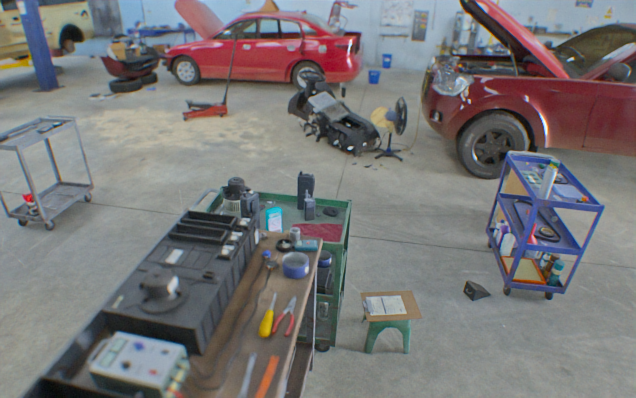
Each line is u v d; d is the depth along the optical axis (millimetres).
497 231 2990
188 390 974
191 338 1097
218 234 1475
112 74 6983
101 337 1168
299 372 1869
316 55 6930
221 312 1266
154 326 1102
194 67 7526
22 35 7229
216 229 1464
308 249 1605
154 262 1315
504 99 3788
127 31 10286
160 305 1123
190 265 1314
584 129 3804
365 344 2204
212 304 1187
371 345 2172
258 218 1867
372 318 2087
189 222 1521
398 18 9590
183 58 7471
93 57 11070
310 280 1455
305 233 1869
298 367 1895
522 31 3663
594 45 9017
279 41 6900
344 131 4647
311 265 1531
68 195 3422
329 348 2168
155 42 10964
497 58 5140
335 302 1914
